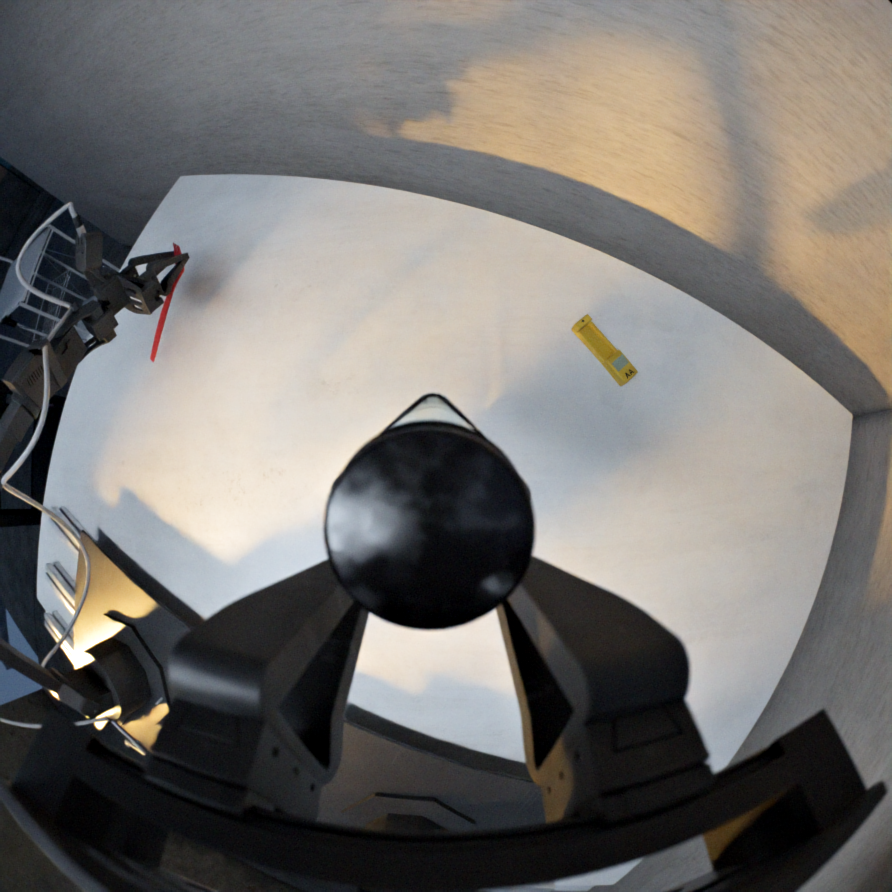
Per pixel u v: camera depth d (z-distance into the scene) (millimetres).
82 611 429
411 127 525
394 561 68
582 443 443
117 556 479
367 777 375
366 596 68
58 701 1397
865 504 524
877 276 273
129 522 482
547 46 280
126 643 408
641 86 285
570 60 291
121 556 478
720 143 302
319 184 510
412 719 425
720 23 125
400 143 576
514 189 618
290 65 387
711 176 368
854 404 584
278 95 469
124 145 608
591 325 442
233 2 215
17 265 187
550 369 454
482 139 511
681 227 510
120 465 493
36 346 233
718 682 392
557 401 450
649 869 503
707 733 382
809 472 408
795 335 561
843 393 588
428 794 367
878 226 203
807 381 420
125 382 507
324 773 61
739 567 408
